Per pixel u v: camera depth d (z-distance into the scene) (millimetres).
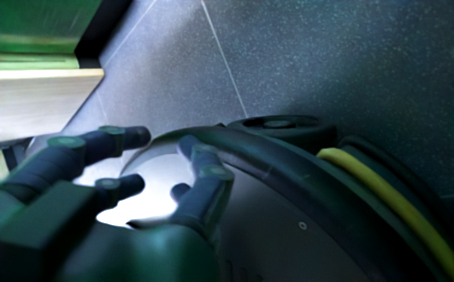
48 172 133
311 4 460
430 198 318
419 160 407
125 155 978
